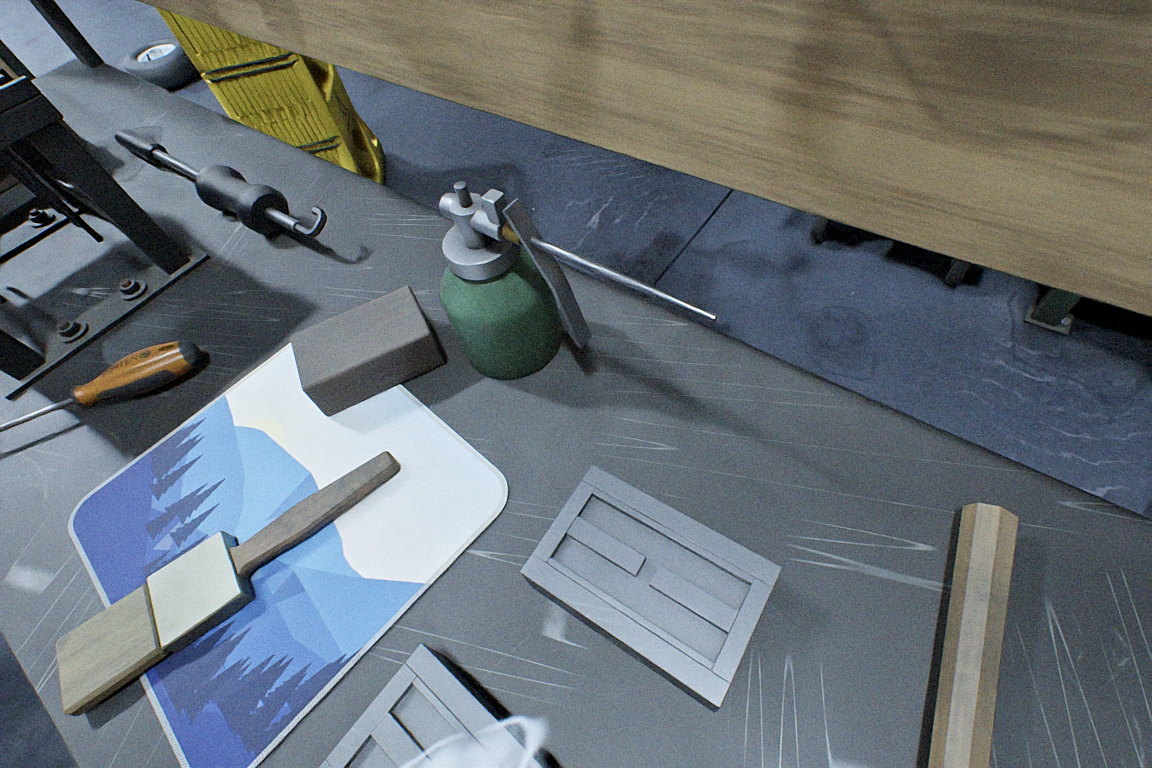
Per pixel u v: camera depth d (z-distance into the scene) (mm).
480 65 333
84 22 3394
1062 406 1215
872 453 362
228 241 587
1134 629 291
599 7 259
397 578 355
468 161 2047
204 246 588
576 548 325
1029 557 315
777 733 285
